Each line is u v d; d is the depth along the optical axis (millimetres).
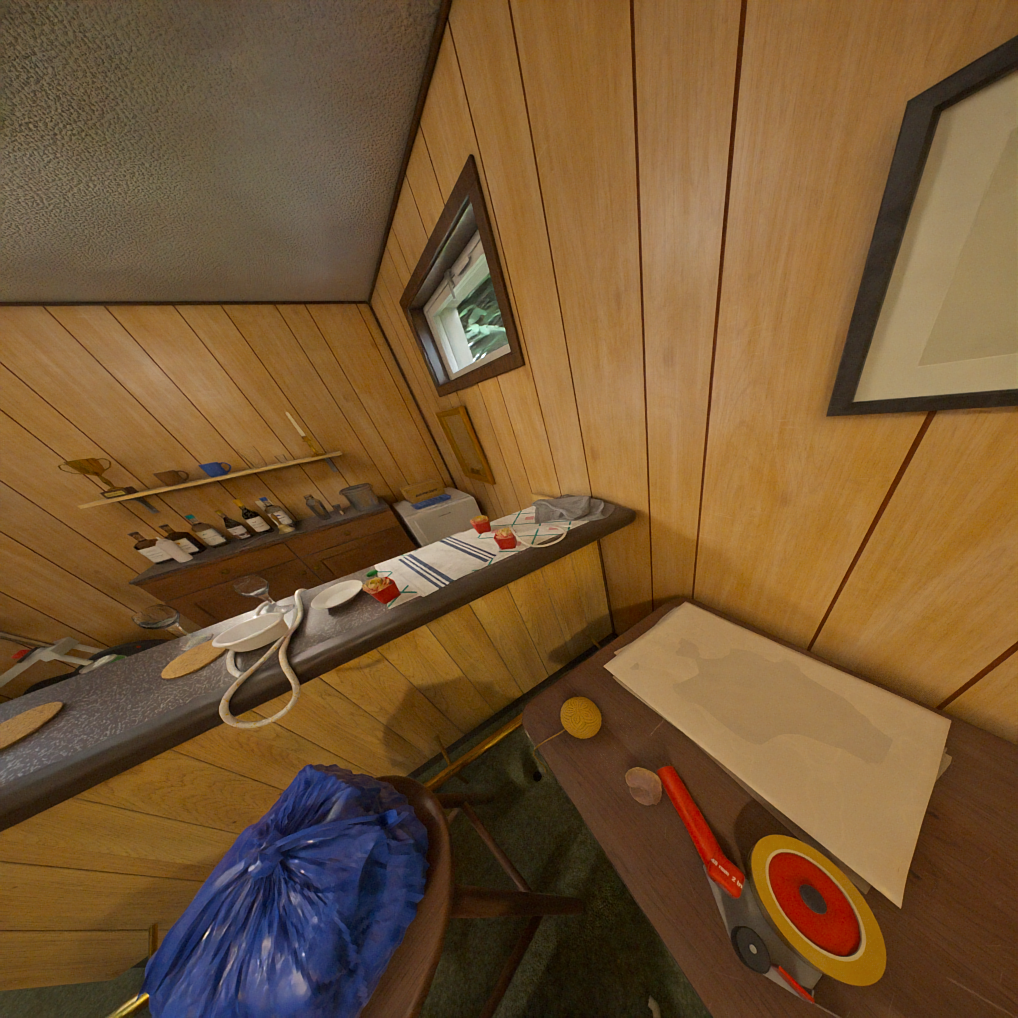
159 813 615
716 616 746
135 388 1376
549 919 713
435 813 482
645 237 486
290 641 555
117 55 526
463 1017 616
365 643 530
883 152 292
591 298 617
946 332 313
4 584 1379
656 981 617
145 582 1393
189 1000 273
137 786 575
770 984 303
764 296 413
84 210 813
